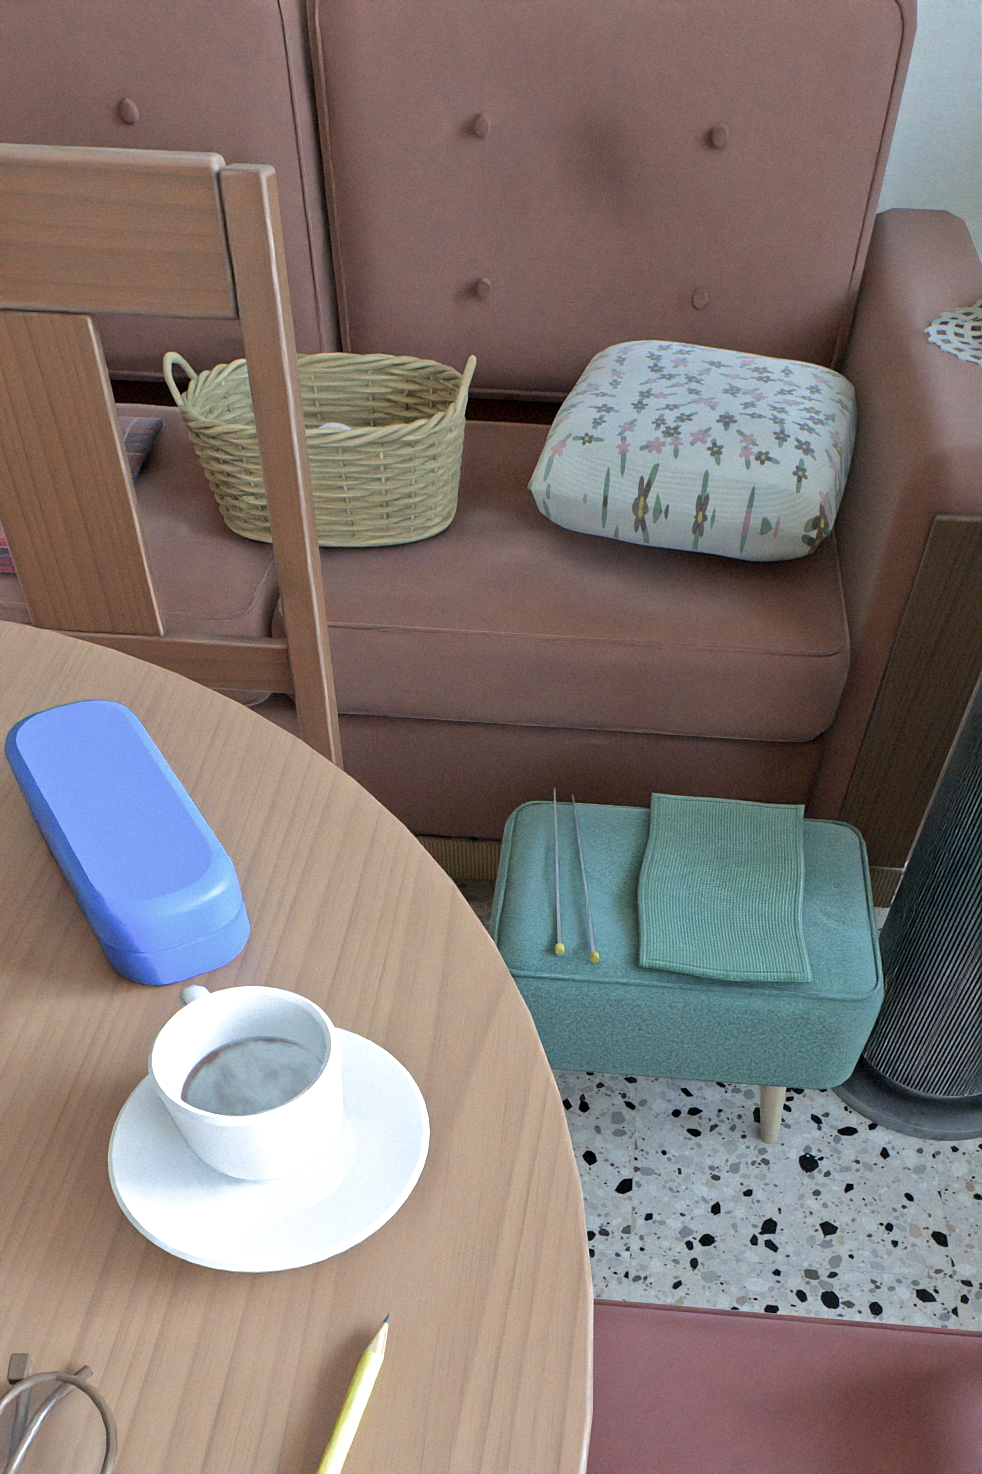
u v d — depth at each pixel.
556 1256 0.364
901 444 1.086
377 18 1.138
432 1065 0.409
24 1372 0.323
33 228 0.697
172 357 1.146
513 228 1.274
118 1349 0.344
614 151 1.203
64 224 0.694
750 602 1.184
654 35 1.124
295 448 0.777
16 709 0.532
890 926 1.237
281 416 0.762
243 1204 0.362
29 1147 0.387
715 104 1.162
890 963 1.247
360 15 1.138
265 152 1.234
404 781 1.377
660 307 1.321
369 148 1.220
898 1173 1.318
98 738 0.452
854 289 1.303
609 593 1.199
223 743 0.519
